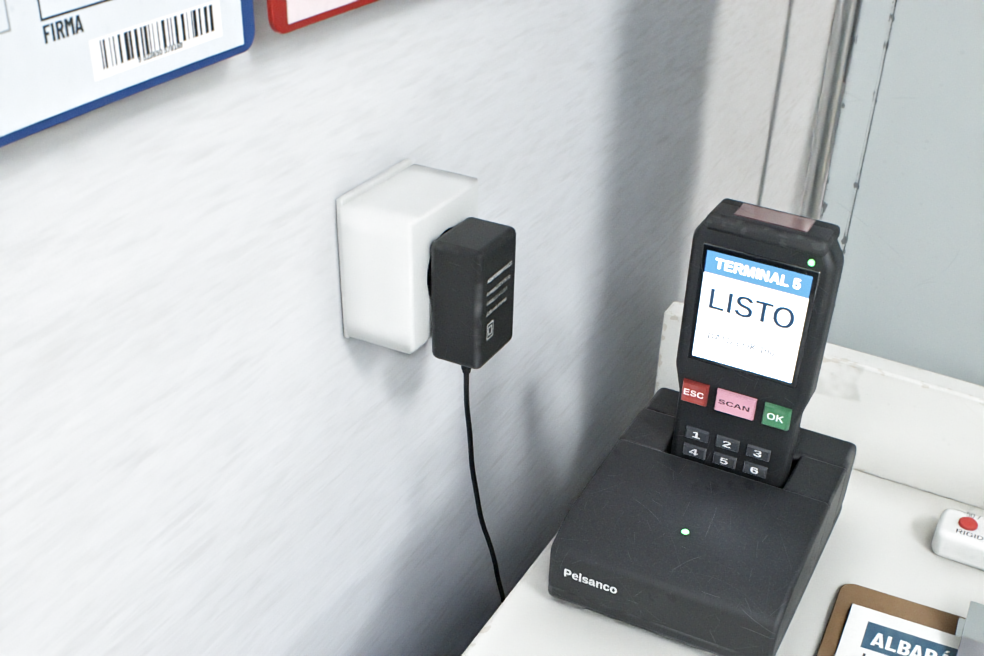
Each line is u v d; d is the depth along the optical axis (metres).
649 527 0.560
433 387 0.726
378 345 0.643
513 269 0.593
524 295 0.813
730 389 0.569
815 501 0.577
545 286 0.844
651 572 0.546
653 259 1.067
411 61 0.578
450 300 0.576
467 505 0.839
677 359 0.574
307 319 0.569
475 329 0.581
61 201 0.396
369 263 0.566
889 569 0.621
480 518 0.699
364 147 0.565
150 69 0.383
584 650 0.557
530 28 0.687
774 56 1.242
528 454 0.924
